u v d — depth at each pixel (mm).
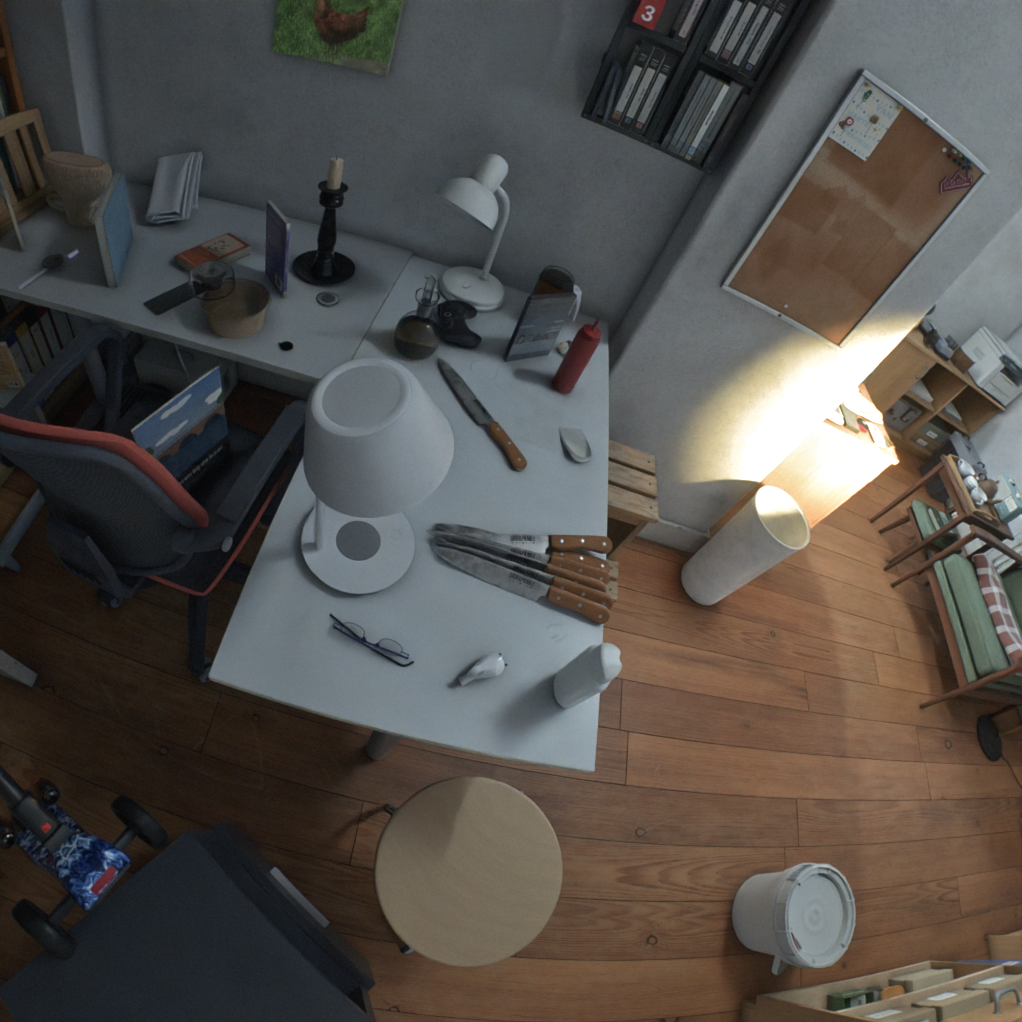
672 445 1668
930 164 842
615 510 1430
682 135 960
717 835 1448
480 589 889
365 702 723
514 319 1362
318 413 562
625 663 1721
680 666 1778
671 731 1622
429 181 1250
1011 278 2585
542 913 844
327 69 1025
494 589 897
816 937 1097
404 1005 963
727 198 1033
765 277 1155
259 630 729
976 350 2831
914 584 2532
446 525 930
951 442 3075
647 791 1480
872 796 1678
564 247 1358
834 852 1502
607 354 1404
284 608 761
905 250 1008
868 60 732
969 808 1769
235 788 1150
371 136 1161
